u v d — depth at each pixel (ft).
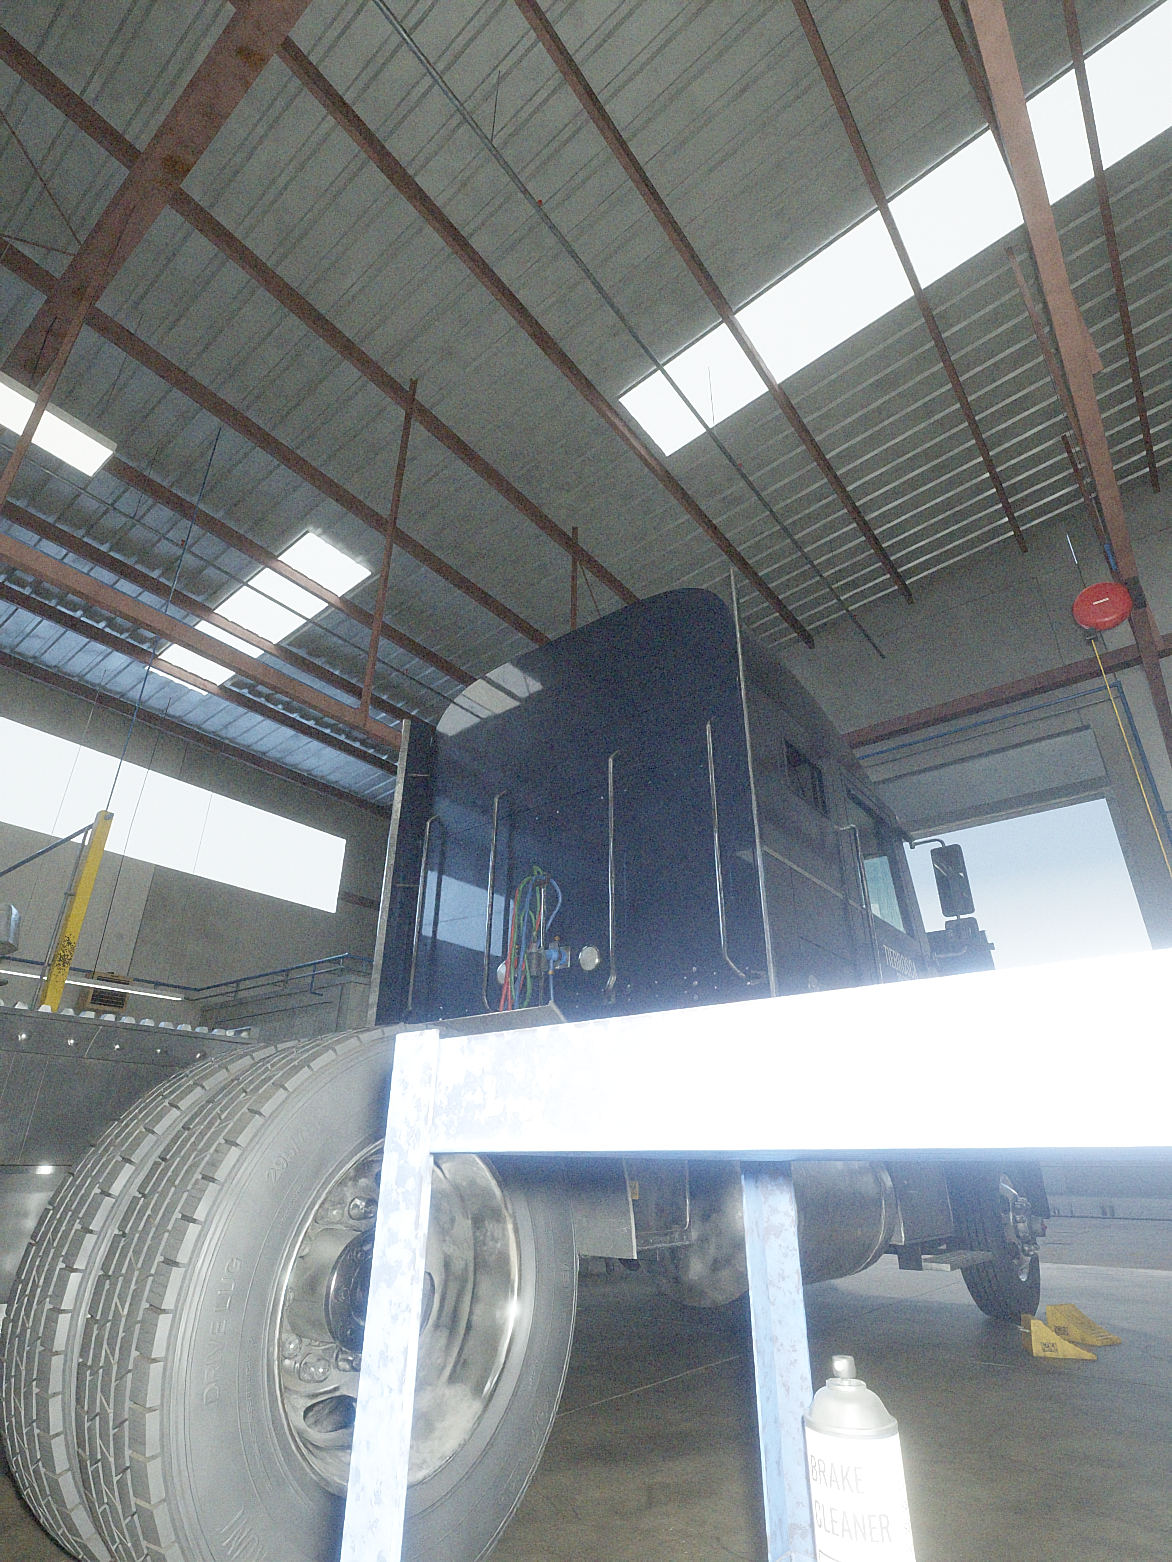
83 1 17.866
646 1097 1.205
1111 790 28.429
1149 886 26.985
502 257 23.092
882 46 19.296
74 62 18.752
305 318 23.594
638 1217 8.189
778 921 11.051
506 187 21.591
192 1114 5.202
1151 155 21.655
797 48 19.243
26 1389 4.423
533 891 13.811
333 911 48.978
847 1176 10.925
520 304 24.085
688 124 20.488
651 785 12.988
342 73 19.196
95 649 37.235
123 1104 6.213
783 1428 2.235
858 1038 1.042
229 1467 3.828
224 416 26.272
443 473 29.570
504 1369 5.331
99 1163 5.047
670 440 28.684
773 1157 1.776
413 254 22.854
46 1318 4.477
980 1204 15.788
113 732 41.519
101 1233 4.652
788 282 23.999
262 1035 37.016
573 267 23.403
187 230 22.093
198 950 41.958
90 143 20.146
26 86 19.173
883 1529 1.762
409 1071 1.525
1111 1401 10.281
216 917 43.214
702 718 12.816
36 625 35.678
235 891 44.483
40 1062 5.858
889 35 19.121
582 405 27.401
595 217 22.357
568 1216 6.084
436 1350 5.550
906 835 17.237
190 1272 3.971
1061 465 30.791
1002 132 8.612
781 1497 2.159
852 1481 1.803
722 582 35.530
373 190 21.393
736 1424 9.238
